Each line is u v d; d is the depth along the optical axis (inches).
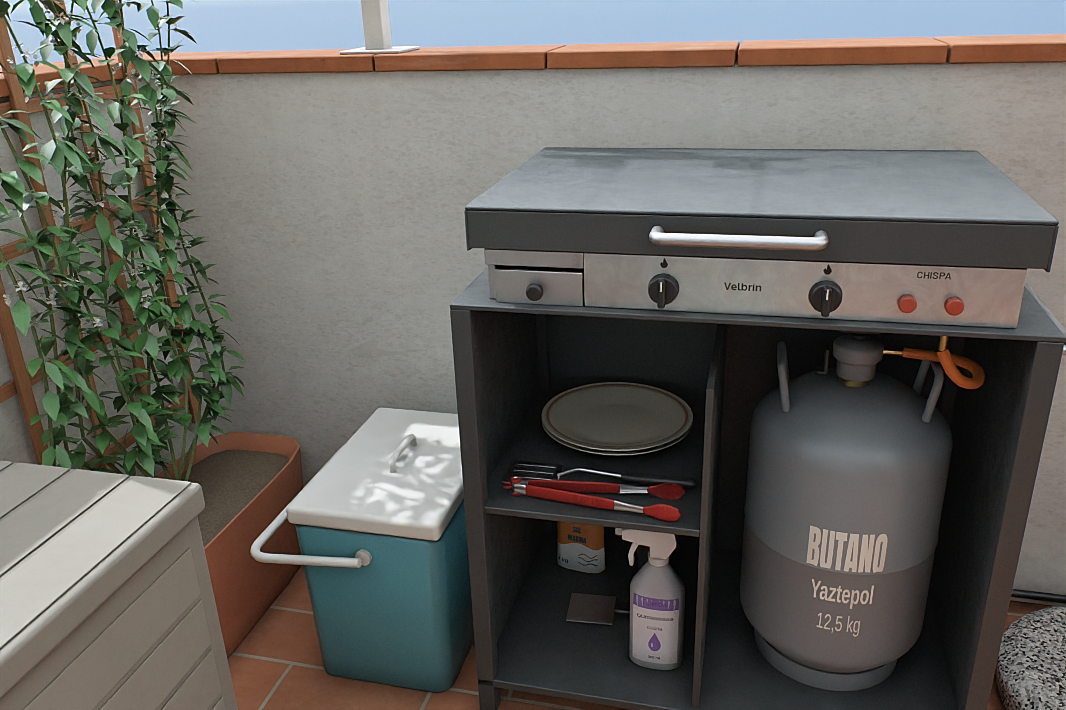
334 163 68.89
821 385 53.63
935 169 51.13
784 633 55.80
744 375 65.42
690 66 59.00
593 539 68.12
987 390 53.21
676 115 61.15
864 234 42.21
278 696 62.22
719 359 53.17
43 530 42.23
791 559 53.56
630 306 47.13
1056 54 53.54
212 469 73.85
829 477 50.26
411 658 61.08
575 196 47.91
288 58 65.72
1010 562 46.57
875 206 43.54
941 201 44.02
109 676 40.77
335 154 68.58
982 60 54.63
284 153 69.62
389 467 61.91
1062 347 41.79
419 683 61.88
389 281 71.65
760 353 64.47
